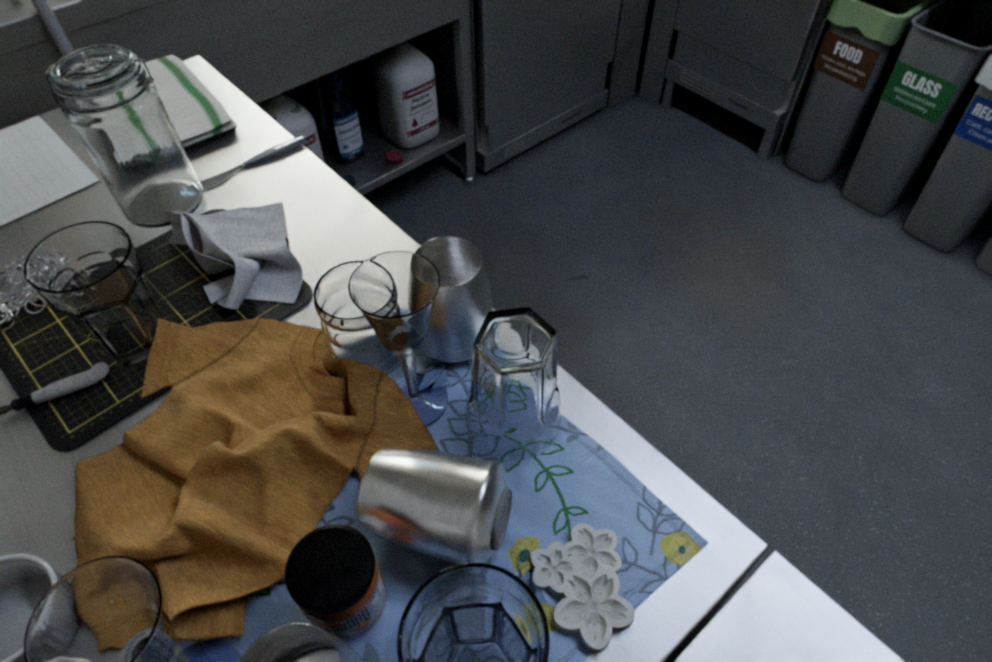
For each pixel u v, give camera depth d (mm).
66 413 678
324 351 725
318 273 801
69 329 746
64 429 666
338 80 1869
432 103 2041
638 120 2535
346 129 1960
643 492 622
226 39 1459
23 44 1217
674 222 2181
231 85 1056
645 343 1874
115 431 668
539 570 566
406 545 550
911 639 1388
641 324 1917
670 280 2022
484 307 667
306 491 612
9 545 596
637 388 1780
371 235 841
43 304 770
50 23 1204
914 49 1835
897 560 1490
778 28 2064
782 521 1548
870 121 2221
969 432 1690
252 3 1451
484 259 2084
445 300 636
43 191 895
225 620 541
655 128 2502
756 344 1868
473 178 2319
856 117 2096
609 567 568
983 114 1787
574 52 2245
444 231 2164
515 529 600
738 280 2020
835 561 1490
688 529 599
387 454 567
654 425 1710
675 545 590
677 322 1920
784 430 1698
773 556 584
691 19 2277
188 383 692
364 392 667
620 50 2417
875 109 2175
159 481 630
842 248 2101
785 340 1876
